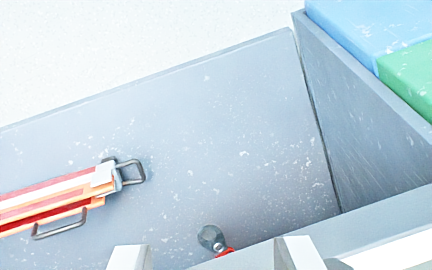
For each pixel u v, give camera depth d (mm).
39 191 955
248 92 986
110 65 1217
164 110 979
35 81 1210
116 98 961
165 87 964
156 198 1037
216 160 1025
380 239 354
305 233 380
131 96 963
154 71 1233
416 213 365
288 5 1217
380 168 702
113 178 946
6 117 1230
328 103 876
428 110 531
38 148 976
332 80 796
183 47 1222
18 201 956
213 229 1068
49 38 1181
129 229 1054
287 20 1229
